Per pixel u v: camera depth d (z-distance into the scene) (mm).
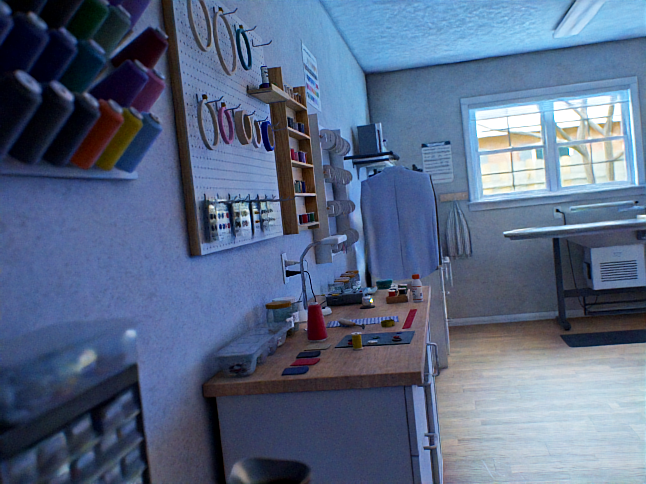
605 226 5877
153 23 1579
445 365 5162
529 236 6112
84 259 1178
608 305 6546
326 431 1623
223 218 1742
